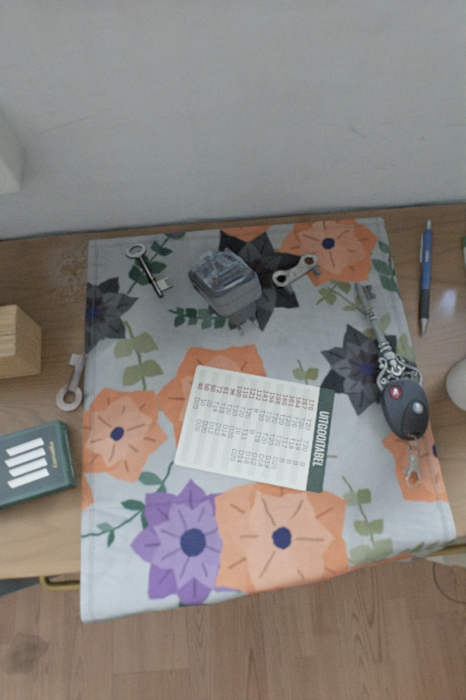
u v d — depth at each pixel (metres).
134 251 0.496
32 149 0.401
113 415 0.433
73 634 1.114
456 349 0.452
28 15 0.292
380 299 0.471
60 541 0.396
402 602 1.128
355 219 0.507
